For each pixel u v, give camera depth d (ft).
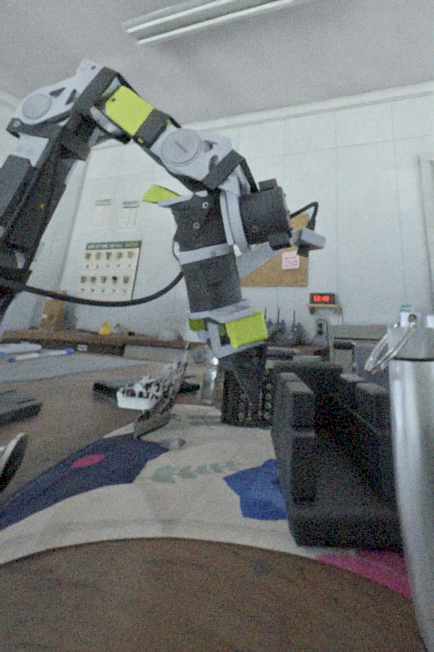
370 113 8.504
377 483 0.591
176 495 0.658
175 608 0.480
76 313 9.505
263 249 1.298
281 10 6.508
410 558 0.424
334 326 5.667
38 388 1.583
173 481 0.706
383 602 0.494
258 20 6.745
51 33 7.182
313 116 9.029
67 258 10.290
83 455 0.845
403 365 0.475
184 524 0.582
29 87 8.921
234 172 1.160
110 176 10.791
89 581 0.533
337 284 7.429
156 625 0.471
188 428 1.035
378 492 0.597
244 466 0.780
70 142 1.374
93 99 1.321
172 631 0.463
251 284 8.017
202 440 0.936
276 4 6.090
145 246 9.461
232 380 1.132
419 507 0.421
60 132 1.319
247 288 8.081
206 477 0.722
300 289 7.659
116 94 1.353
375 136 8.258
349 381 0.799
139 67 8.113
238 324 0.961
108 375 1.943
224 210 1.156
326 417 0.944
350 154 8.331
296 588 0.491
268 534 0.559
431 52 7.352
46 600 0.532
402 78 8.168
